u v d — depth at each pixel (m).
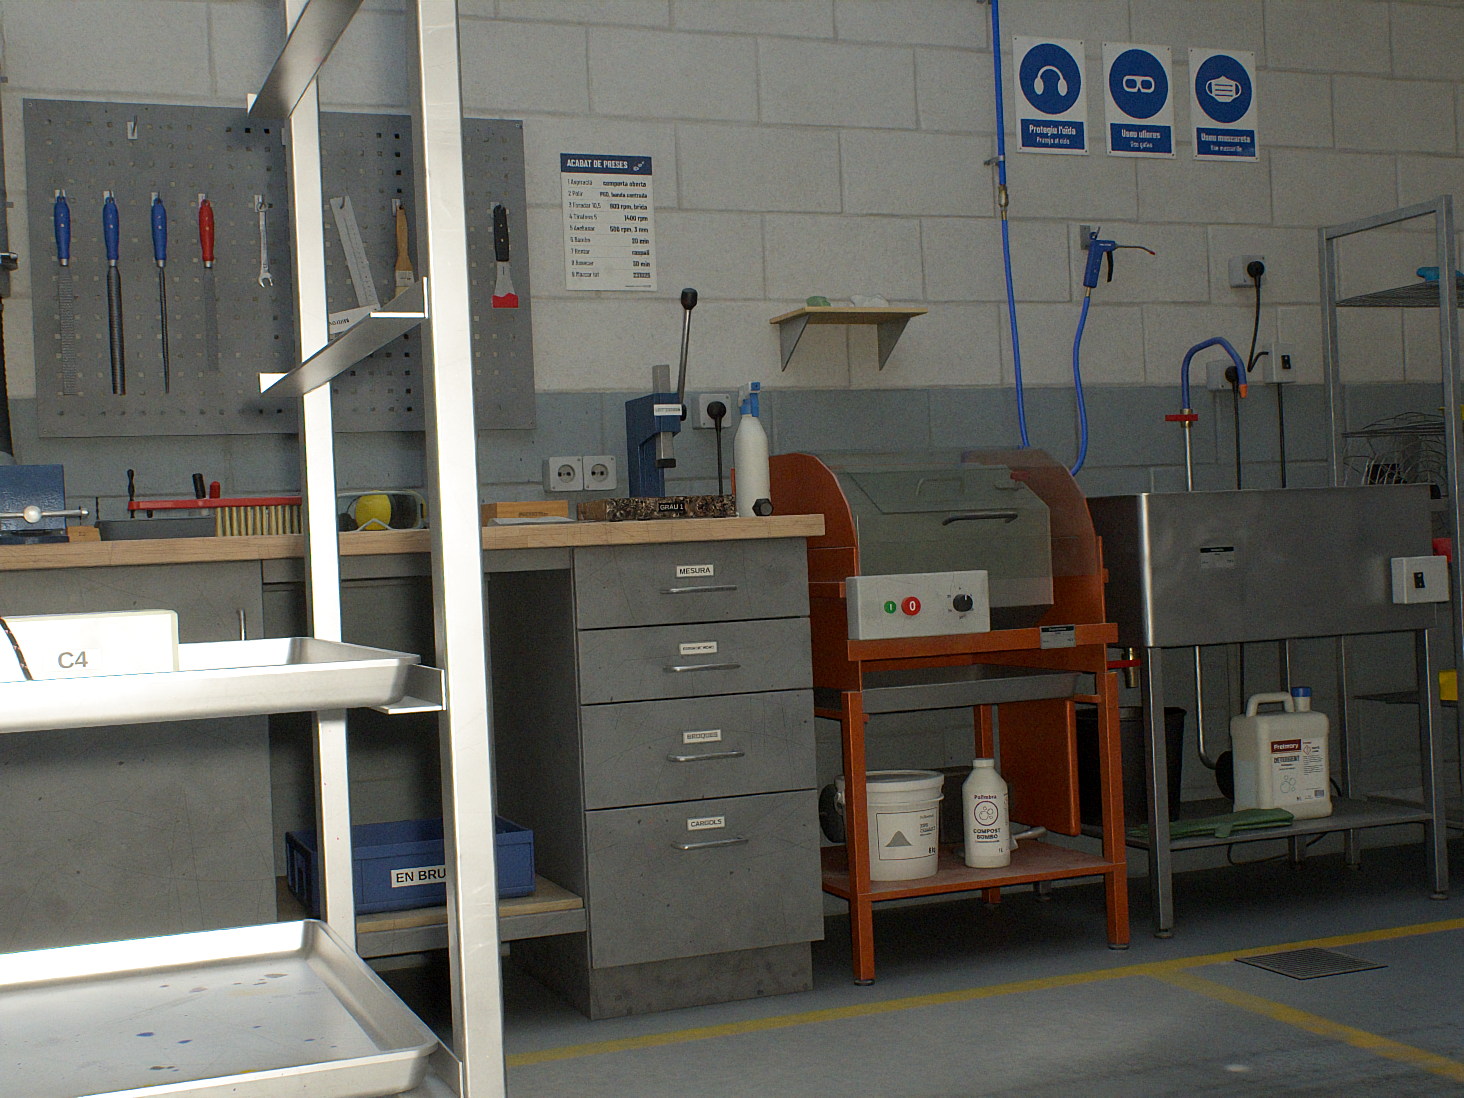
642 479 3.933
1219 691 4.641
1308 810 4.092
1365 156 4.831
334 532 1.363
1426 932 3.794
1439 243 4.158
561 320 4.035
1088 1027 3.177
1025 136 4.457
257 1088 0.933
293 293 1.372
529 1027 3.350
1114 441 4.540
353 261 3.810
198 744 3.084
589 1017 3.384
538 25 4.027
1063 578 3.885
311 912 3.259
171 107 3.724
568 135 4.048
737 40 4.196
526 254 3.986
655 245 4.112
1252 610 3.932
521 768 3.719
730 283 4.180
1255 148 4.700
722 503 3.442
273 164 3.795
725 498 3.444
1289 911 4.063
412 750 3.903
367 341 1.042
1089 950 3.769
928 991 3.484
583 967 3.407
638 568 3.368
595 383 4.062
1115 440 4.542
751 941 3.437
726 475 4.170
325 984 1.223
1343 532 4.022
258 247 3.782
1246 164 4.695
